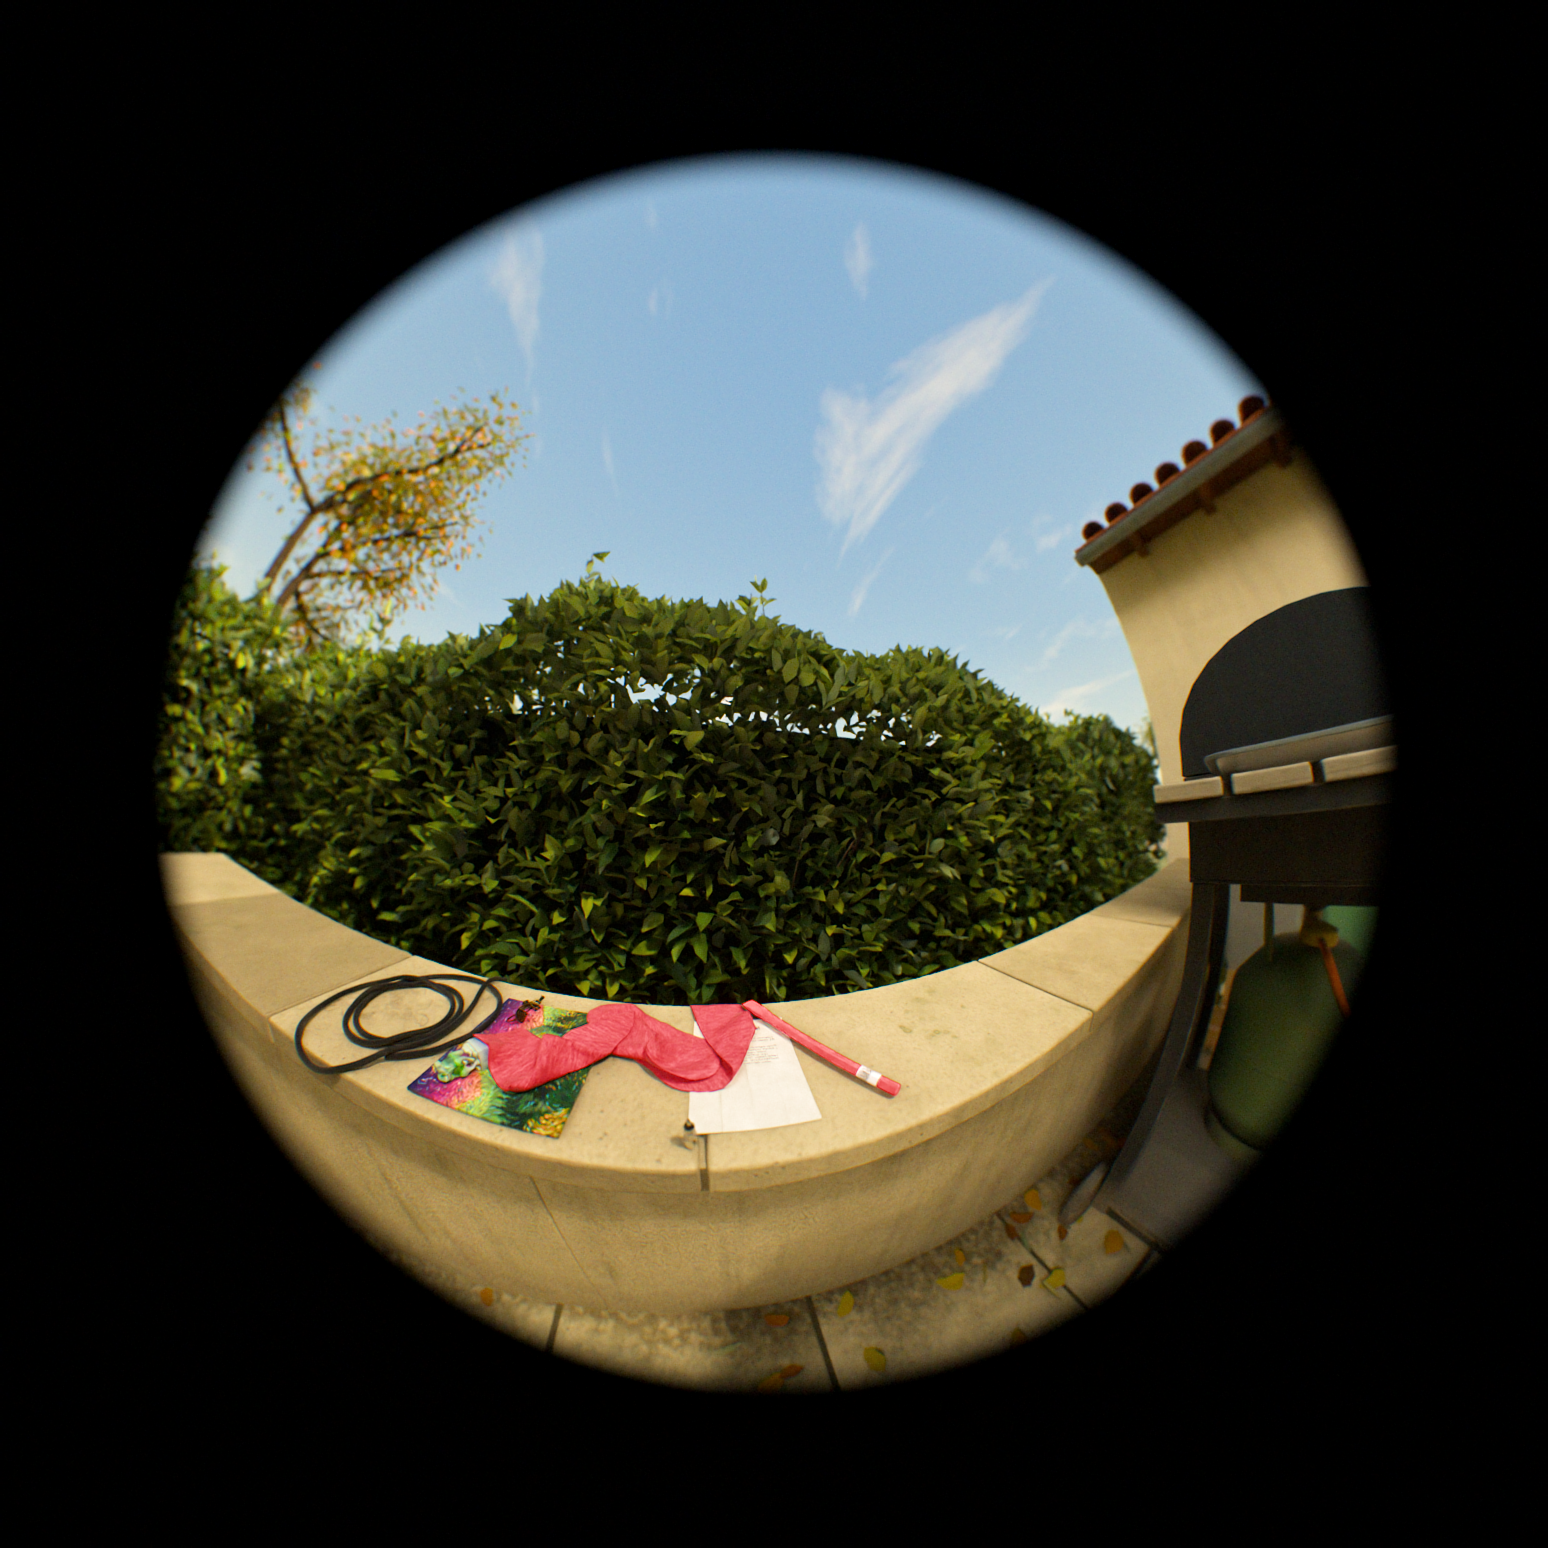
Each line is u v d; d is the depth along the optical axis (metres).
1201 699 0.185
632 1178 0.104
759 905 0.654
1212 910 0.151
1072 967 0.350
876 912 0.788
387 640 0.711
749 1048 0.278
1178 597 0.807
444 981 0.242
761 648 0.741
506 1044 0.180
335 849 0.333
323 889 0.280
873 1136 0.150
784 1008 0.372
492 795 0.517
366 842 0.396
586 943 0.495
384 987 0.160
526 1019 0.240
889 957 0.651
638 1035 0.270
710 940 0.685
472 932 0.421
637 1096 0.183
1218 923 0.250
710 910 0.699
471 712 0.567
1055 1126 0.215
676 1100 0.188
